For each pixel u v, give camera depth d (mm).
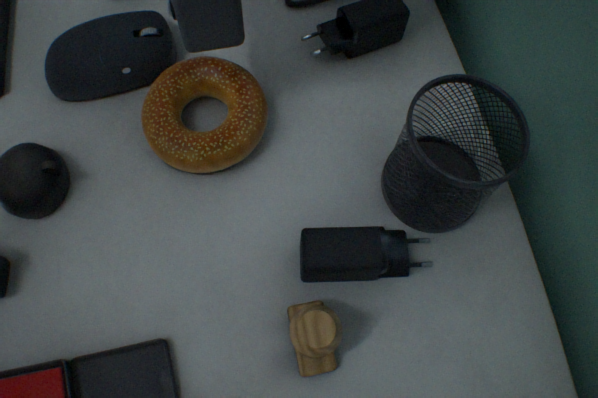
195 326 348
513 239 378
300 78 430
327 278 344
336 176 395
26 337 340
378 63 438
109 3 462
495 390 334
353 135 410
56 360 320
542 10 334
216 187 389
